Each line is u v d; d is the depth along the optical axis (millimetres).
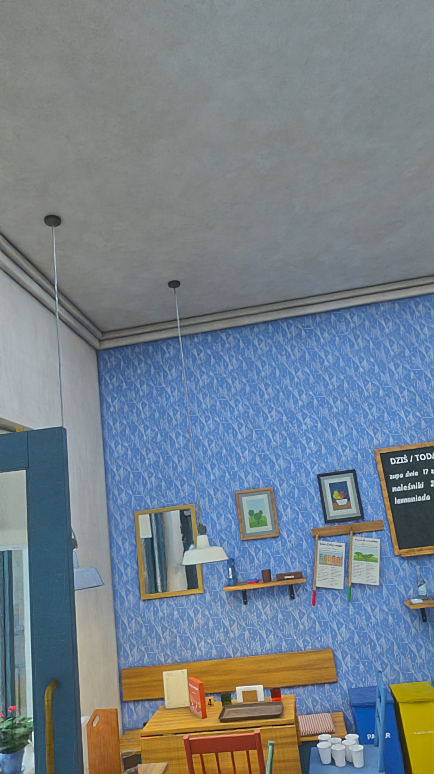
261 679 3900
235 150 2641
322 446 4253
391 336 4379
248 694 3306
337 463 4205
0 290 3171
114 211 3002
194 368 4567
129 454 4474
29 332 3469
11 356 3179
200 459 4374
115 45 2008
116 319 4435
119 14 1892
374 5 1978
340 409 4301
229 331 4599
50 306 3786
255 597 4062
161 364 4621
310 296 4463
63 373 3922
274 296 4375
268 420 4367
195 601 4120
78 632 3501
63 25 1907
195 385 4530
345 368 4374
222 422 4420
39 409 3440
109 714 2517
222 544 4190
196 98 2297
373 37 2111
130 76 2149
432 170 2993
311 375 4402
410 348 4333
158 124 2414
